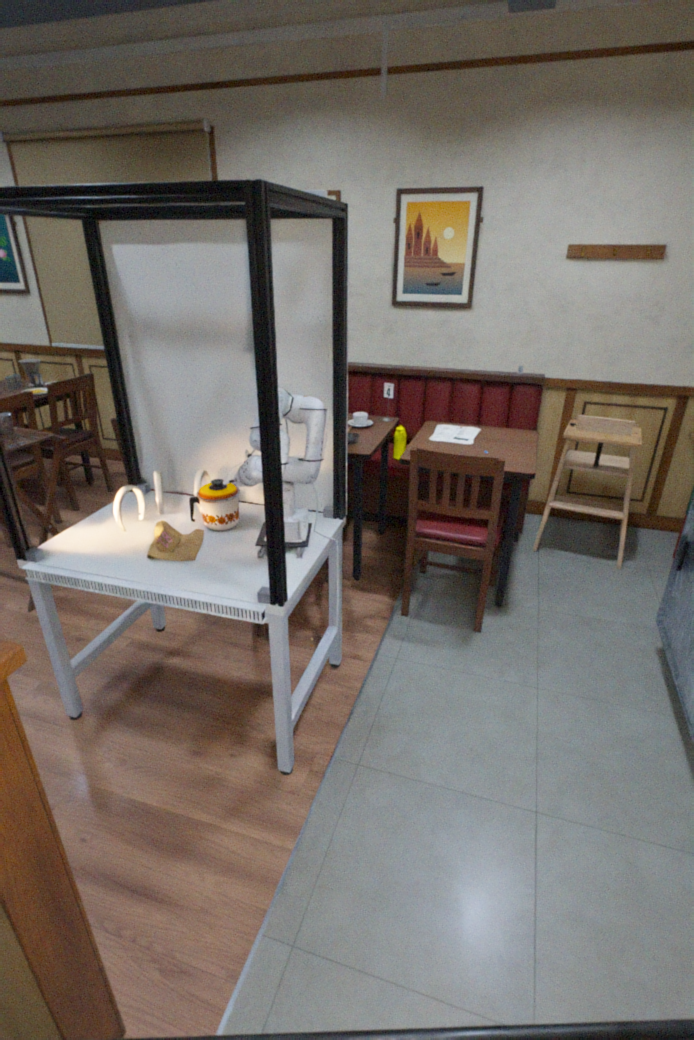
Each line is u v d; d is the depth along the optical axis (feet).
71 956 3.461
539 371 11.364
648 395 10.932
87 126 12.062
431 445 9.196
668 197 9.572
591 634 8.651
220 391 6.826
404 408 12.207
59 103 12.038
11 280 14.226
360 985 4.491
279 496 4.796
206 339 6.581
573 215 10.089
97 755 6.521
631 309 10.425
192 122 11.226
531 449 9.040
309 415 5.643
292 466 5.847
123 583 5.587
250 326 6.361
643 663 8.045
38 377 12.638
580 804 5.979
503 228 10.505
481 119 9.909
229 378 6.718
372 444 9.225
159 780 6.218
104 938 4.786
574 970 4.594
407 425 12.307
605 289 10.417
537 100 9.561
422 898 5.099
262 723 6.978
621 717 7.105
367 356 12.309
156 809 5.895
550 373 11.317
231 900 5.073
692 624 6.915
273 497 4.722
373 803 5.975
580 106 9.421
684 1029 2.147
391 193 10.829
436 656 8.157
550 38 9.175
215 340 6.561
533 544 11.315
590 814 5.873
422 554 9.729
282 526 4.923
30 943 3.099
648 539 11.545
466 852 5.492
